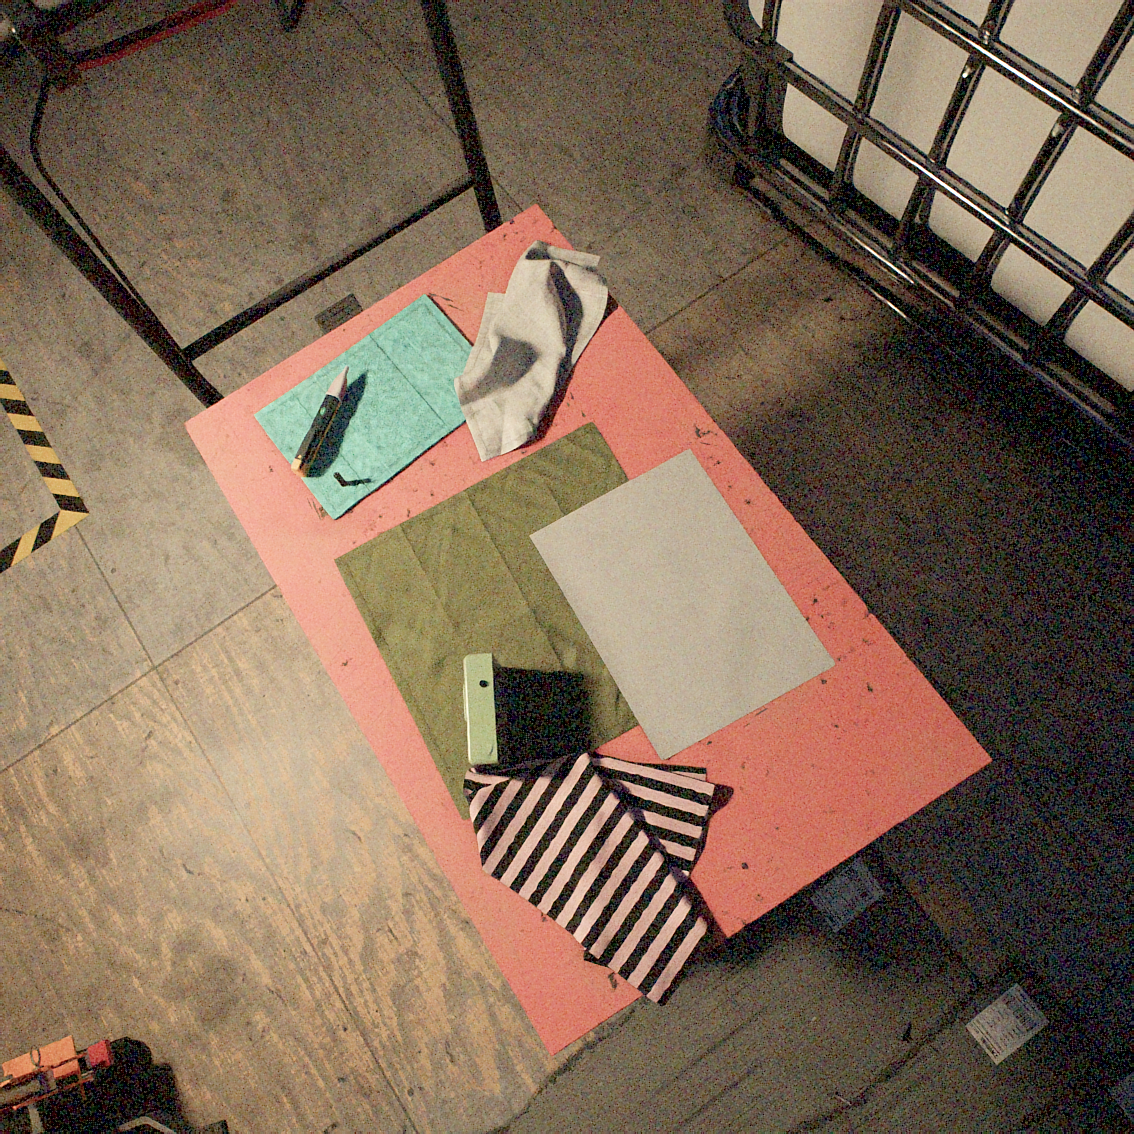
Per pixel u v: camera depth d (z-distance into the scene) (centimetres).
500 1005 138.9
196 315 181.4
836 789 80.9
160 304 183.3
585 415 94.1
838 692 83.2
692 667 85.4
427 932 143.2
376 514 94.1
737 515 89.1
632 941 79.3
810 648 84.6
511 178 180.7
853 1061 130.5
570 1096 133.9
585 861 81.0
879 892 136.2
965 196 129.3
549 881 81.8
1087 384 143.6
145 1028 144.7
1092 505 148.2
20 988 149.0
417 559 92.0
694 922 78.4
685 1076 132.7
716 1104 131.2
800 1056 131.5
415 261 178.3
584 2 190.6
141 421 176.3
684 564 88.3
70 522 172.0
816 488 155.1
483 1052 137.4
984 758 80.0
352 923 145.1
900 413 156.8
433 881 145.3
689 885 80.3
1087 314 130.5
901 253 151.3
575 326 97.0
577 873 81.1
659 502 90.4
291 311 178.8
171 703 159.4
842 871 137.6
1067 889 133.3
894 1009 131.6
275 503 96.0
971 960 132.4
